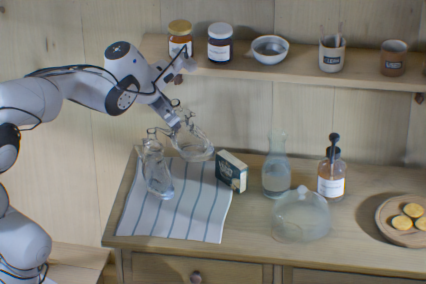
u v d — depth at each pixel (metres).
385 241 3.219
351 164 3.493
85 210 3.875
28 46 3.507
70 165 3.766
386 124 3.473
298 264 3.174
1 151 2.566
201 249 3.203
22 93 2.632
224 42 3.256
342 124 3.498
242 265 3.243
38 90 2.664
